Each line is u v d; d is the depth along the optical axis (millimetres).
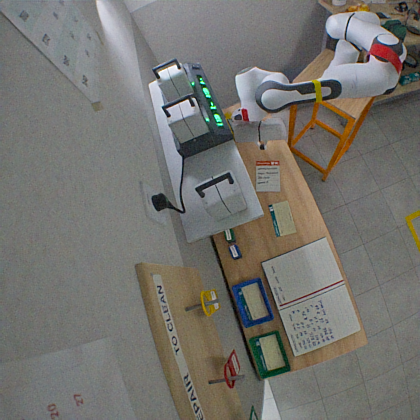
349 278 1472
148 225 440
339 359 1328
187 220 661
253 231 950
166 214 564
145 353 268
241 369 655
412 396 1074
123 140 458
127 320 266
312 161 1629
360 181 1631
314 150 1787
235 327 805
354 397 1209
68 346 166
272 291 854
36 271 167
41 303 159
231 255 869
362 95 583
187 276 497
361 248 1504
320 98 594
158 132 768
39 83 232
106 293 250
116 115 460
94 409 152
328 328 764
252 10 1183
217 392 380
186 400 273
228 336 671
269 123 792
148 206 451
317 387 1304
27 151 196
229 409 392
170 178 716
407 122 1644
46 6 259
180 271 469
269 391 1375
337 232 1579
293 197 948
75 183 265
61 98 276
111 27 603
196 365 355
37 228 185
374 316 1350
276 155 1016
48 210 206
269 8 1186
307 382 1334
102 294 243
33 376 118
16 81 191
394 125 1669
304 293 824
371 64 534
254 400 642
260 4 1149
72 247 224
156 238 455
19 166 181
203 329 458
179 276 453
